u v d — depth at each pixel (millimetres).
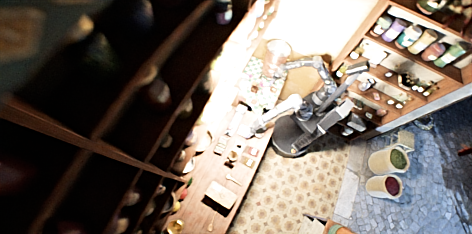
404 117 1862
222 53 874
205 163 1637
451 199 2286
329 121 1502
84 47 291
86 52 286
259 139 1733
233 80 1246
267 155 2528
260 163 2485
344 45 1544
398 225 2157
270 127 1781
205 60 696
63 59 325
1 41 130
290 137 2368
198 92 885
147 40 394
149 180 751
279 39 1865
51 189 265
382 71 1459
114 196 501
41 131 213
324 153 2551
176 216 1457
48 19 159
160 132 583
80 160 297
